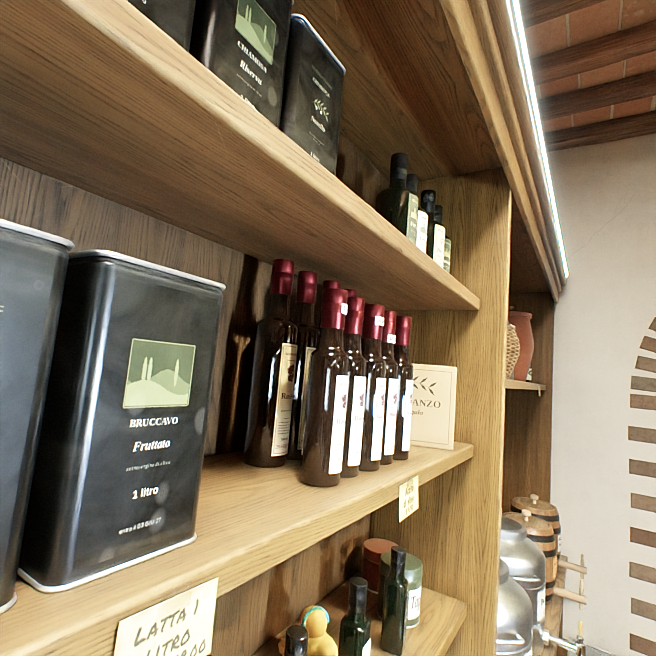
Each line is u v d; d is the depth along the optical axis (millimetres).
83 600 221
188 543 296
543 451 2034
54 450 239
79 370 239
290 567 733
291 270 578
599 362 2004
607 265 2043
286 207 423
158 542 277
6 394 204
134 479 261
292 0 426
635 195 2020
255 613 657
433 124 812
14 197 377
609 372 1976
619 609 1834
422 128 828
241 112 290
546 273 1576
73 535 231
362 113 798
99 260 247
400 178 728
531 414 2086
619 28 1487
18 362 209
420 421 807
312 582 792
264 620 675
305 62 451
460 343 937
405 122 814
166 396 280
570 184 2186
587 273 2085
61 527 229
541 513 1747
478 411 895
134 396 261
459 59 641
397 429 654
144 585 240
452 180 1004
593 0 1309
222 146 313
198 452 304
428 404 808
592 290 2062
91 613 210
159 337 275
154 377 272
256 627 659
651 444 1854
